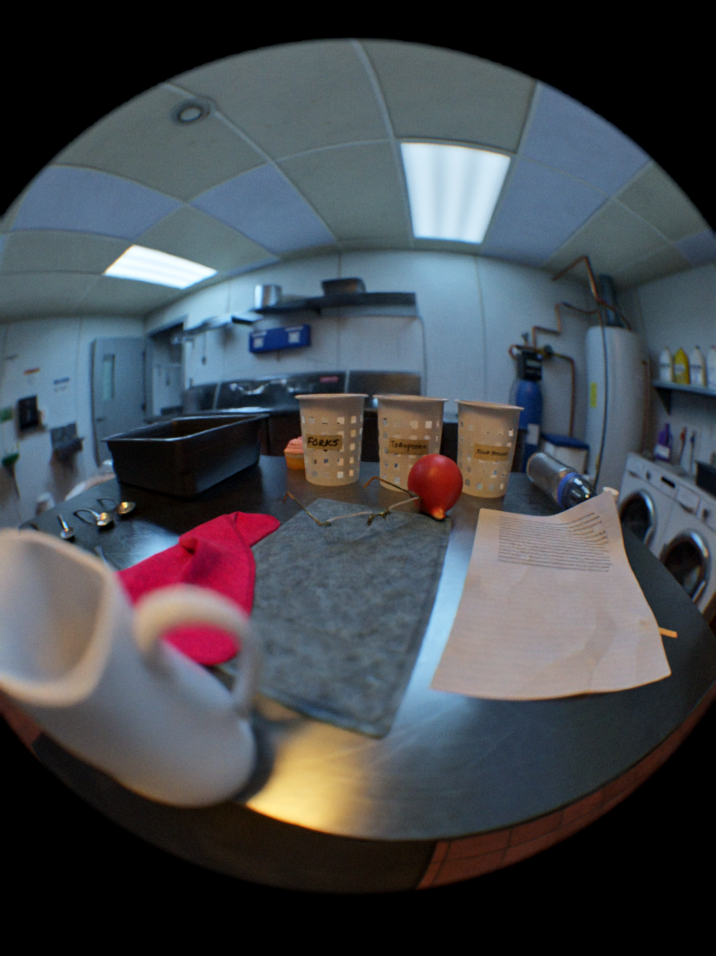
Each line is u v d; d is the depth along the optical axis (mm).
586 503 246
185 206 745
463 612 173
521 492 397
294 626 162
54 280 554
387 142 464
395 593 197
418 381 2077
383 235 1572
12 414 811
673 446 831
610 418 1275
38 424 1242
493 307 1785
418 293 1915
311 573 223
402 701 102
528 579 195
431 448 396
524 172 409
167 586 177
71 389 1676
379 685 115
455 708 93
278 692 106
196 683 61
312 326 2202
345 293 1803
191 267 1674
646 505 828
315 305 2002
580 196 344
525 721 67
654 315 722
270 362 2382
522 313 1722
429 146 451
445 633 156
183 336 2337
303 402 415
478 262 1672
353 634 157
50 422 1429
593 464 1498
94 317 1689
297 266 2046
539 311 1662
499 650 129
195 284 2108
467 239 1415
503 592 186
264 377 2375
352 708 99
